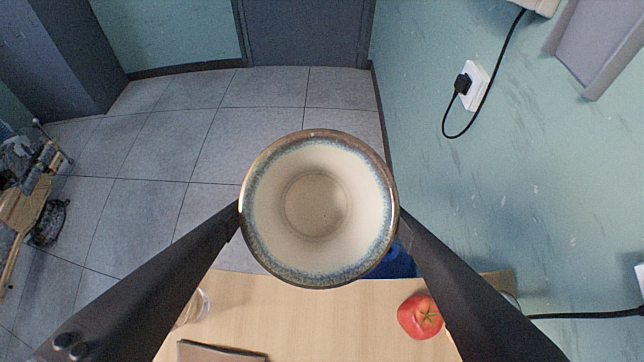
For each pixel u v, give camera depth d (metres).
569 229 0.224
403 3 0.918
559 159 0.250
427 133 0.769
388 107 1.285
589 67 0.173
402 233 0.116
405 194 0.982
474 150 0.492
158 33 1.469
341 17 1.447
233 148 1.371
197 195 1.205
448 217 0.606
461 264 0.075
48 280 0.858
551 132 0.263
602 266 0.162
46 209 0.973
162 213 1.143
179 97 1.645
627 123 0.137
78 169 1.289
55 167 1.078
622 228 0.143
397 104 1.115
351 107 1.561
